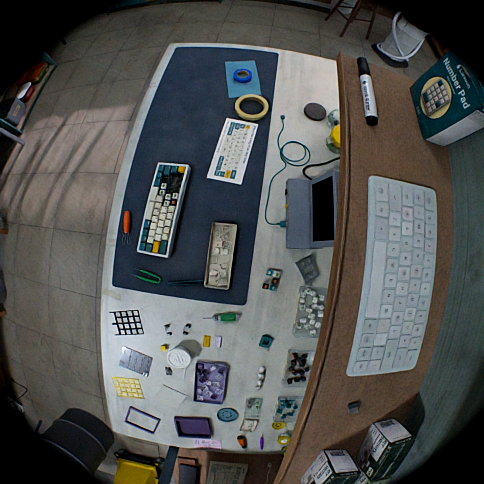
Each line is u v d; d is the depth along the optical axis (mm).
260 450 660
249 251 675
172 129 674
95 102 1400
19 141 1277
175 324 662
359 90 288
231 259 668
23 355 1308
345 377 275
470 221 255
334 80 712
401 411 278
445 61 188
